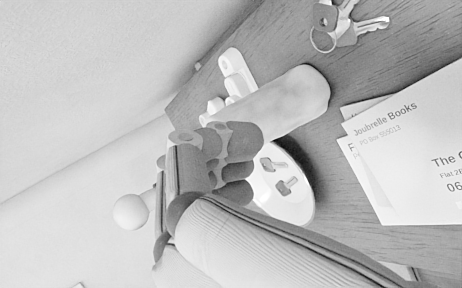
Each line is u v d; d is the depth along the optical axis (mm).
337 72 234
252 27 283
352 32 202
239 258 63
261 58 297
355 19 197
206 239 67
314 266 58
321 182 320
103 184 731
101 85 300
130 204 420
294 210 369
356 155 258
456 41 152
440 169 191
